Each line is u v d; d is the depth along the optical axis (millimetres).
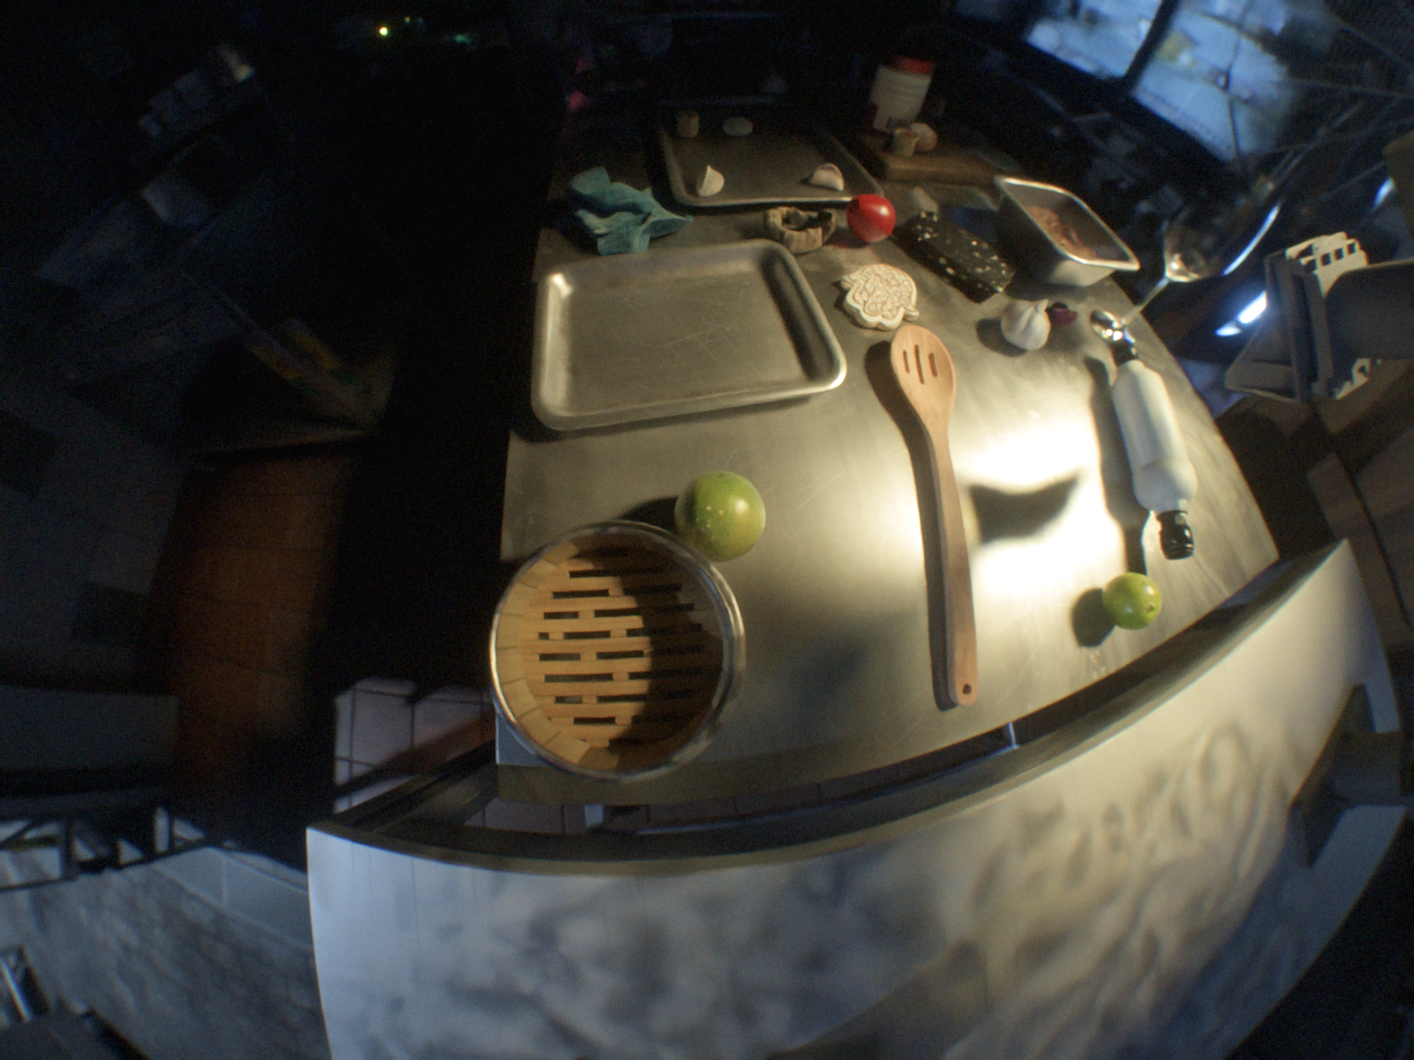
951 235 383
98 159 675
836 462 279
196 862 495
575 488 281
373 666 894
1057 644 192
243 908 454
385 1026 70
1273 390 123
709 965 103
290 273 695
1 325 447
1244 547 186
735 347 337
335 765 741
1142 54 656
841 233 418
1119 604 175
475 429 1278
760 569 245
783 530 257
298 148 650
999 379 306
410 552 1069
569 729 181
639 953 108
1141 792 105
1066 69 969
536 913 119
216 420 1081
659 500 273
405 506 1144
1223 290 779
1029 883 98
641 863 141
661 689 191
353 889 116
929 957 88
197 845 530
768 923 113
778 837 155
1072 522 234
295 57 589
